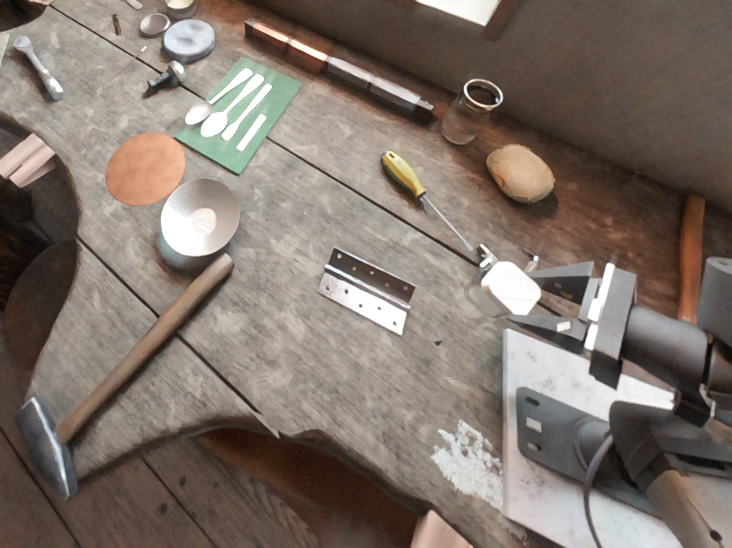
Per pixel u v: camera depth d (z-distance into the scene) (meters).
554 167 0.756
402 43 0.885
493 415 0.536
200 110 0.874
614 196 0.715
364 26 0.921
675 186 0.716
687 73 0.592
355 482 0.664
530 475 0.487
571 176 0.743
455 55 0.820
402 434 0.529
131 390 0.573
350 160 0.787
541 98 0.765
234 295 0.645
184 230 0.706
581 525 0.459
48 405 0.568
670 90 0.620
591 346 0.388
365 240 0.689
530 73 0.745
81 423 0.535
